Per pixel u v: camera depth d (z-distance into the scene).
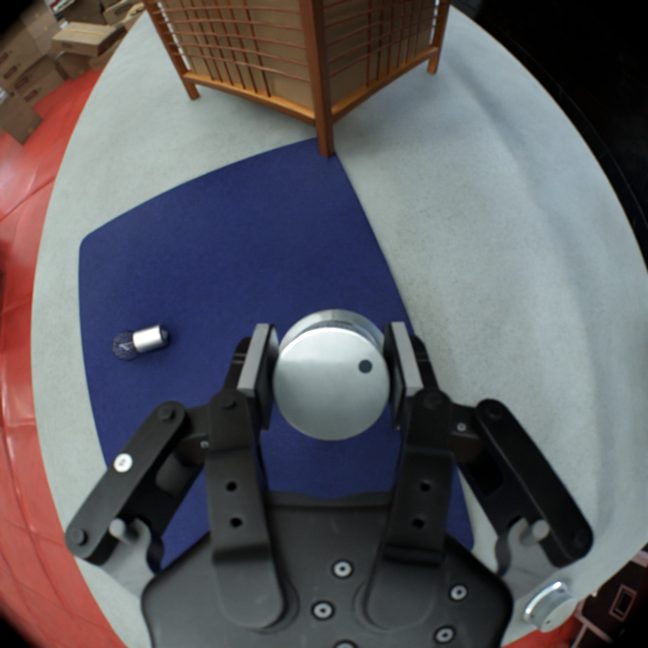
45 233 0.252
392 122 0.244
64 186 0.265
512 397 0.191
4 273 1.148
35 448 0.929
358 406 0.109
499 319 0.203
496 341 0.200
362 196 0.228
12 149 1.500
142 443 0.075
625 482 0.160
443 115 0.245
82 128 0.290
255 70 0.187
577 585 0.140
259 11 0.122
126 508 0.059
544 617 0.117
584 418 0.181
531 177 0.226
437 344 0.203
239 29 0.146
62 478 0.196
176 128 0.262
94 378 0.210
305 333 0.109
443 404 0.085
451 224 0.220
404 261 0.216
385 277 0.211
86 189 0.258
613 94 0.079
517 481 0.062
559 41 0.093
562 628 0.569
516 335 0.200
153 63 0.310
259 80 0.197
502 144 0.235
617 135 0.095
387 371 0.108
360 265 0.214
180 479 0.086
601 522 0.155
